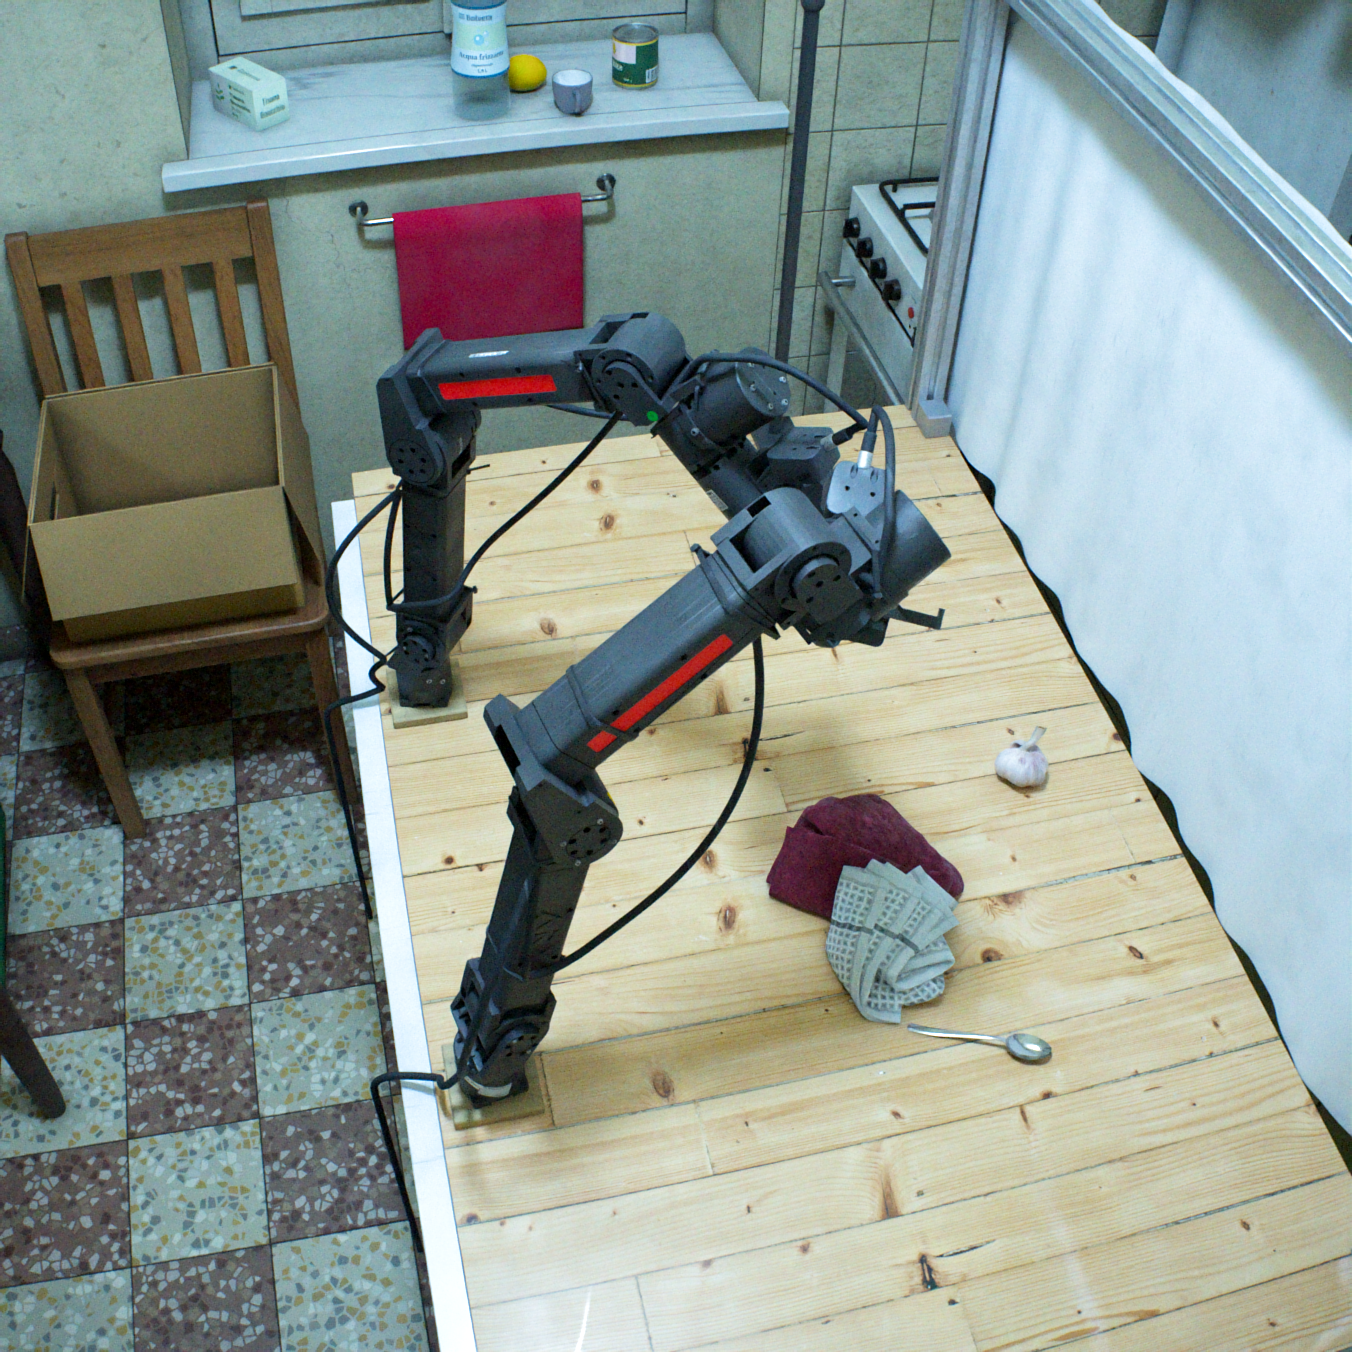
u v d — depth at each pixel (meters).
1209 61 2.306
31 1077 1.990
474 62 2.158
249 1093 2.140
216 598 2.145
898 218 2.359
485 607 1.767
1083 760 1.633
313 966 2.299
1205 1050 1.381
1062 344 1.678
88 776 2.541
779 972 1.434
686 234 2.455
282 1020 2.229
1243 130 2.250
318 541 2.171
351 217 2.279
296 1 2.258
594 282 2.479
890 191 2.421
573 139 2.233
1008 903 1.497
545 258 2.346
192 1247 1.969
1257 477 1.318
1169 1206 1.270
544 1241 1.237
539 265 2.352
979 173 1.779
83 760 2.565
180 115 2.092
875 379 2.286
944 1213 1.264
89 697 2.194
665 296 2.534
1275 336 1.263
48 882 2.382
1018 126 1.688
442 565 1.468
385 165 2.230
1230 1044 1.386
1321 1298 1.208
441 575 1.477
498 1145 1.298
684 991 1.416
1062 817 1.576
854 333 2.358
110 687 2.400
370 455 2.619
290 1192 2.035
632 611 1.770
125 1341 1.869
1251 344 1.302
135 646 2.136
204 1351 1.868
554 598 1.781
